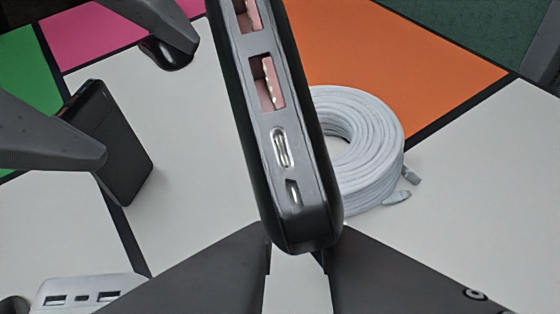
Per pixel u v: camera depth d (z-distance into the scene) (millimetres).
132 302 73
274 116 72
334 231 73
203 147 477
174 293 76
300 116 72
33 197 455
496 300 323
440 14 716
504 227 364
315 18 644
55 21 742
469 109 469
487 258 347
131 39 666
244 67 74
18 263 398
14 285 382
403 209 389
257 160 72
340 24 623
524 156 415
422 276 80
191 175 450
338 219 72
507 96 476
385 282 78
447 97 487
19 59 665
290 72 74
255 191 75
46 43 691
